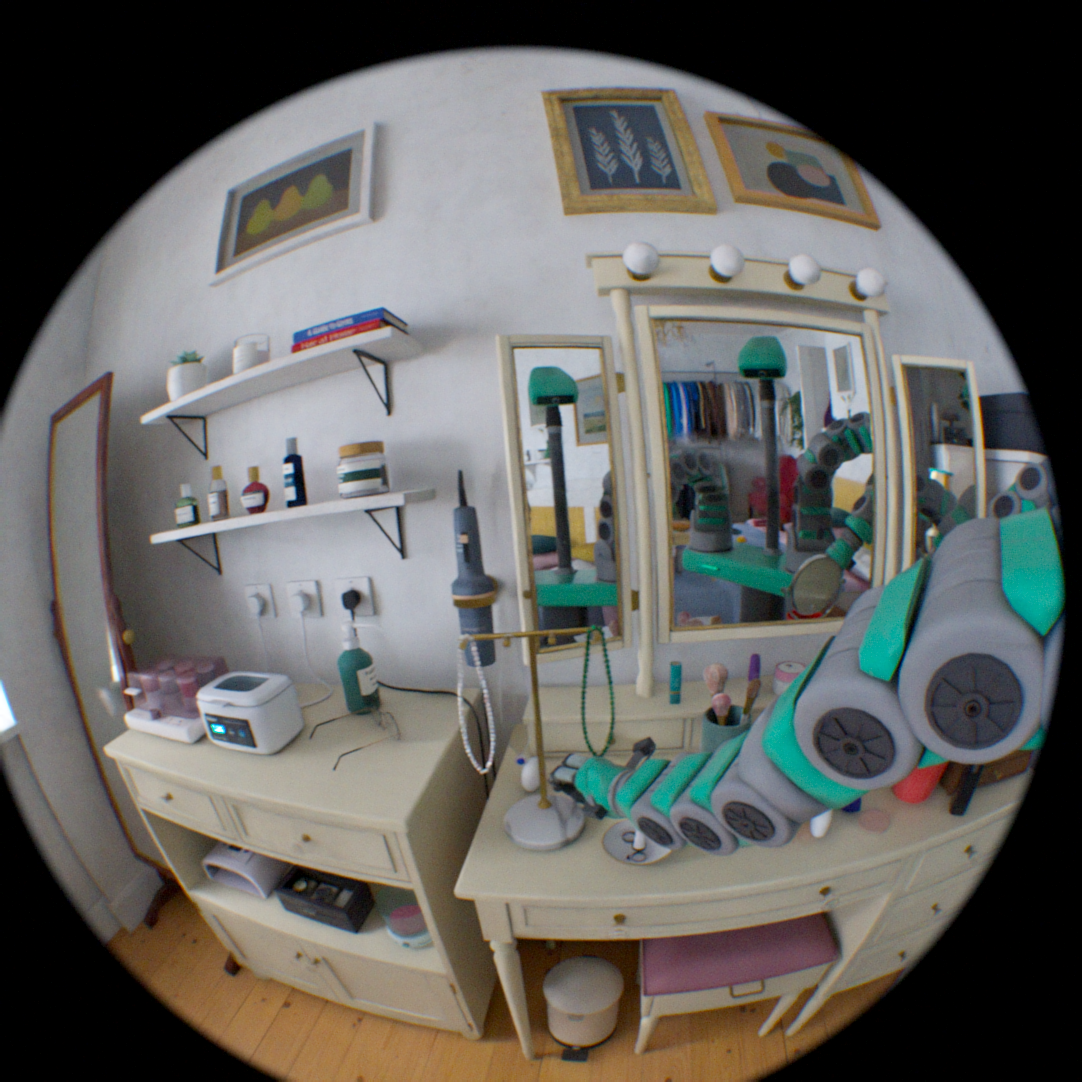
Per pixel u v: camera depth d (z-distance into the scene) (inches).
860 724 7.14
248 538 39.17
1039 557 3.96
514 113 26.00
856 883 18.42
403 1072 26.49
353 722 33.09
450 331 32.38
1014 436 19.39
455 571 36.76
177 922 40.83
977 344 23.67
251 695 27.83
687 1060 25.58
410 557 37.07
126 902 37.43
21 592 32.04
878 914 18.78
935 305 24.01
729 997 22.99
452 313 32.00
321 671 41.05
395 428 34.82
